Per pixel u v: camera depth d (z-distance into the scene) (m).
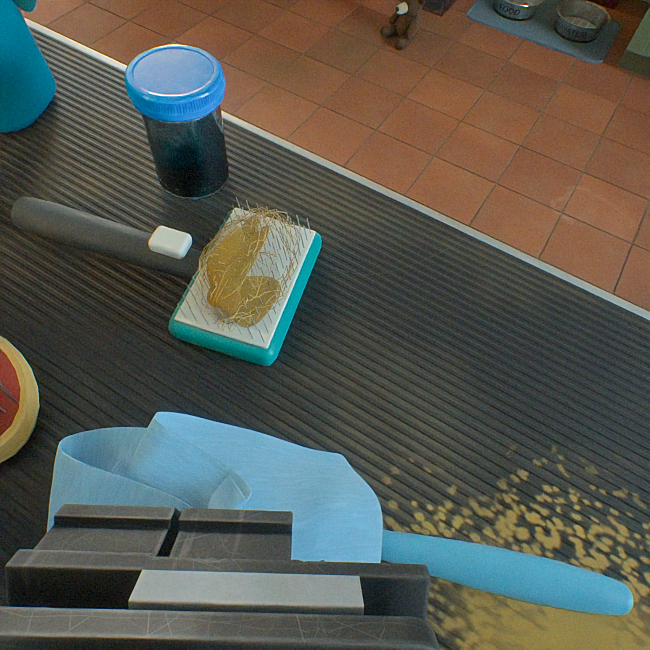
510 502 0.269
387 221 0.365
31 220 0.321
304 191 0.376
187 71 0.310
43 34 0.458
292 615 0.087
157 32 1.855
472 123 1.688
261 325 0.294
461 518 0.263
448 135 1.650
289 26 1.921
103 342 0.304
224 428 0.249
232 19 1.924
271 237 0.327
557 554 0.257
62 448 0.227
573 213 1.502
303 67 1.795
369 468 0.274
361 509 0.227
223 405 0.288
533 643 0.236
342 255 0.347
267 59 1.808
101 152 0.386
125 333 0.308
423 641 0.084
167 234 0.308
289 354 0.307
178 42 1.833
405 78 1.794
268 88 1.725
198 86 0.304
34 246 0.338
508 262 0.352
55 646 0.081
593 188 1.561
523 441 0.287
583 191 1.552
